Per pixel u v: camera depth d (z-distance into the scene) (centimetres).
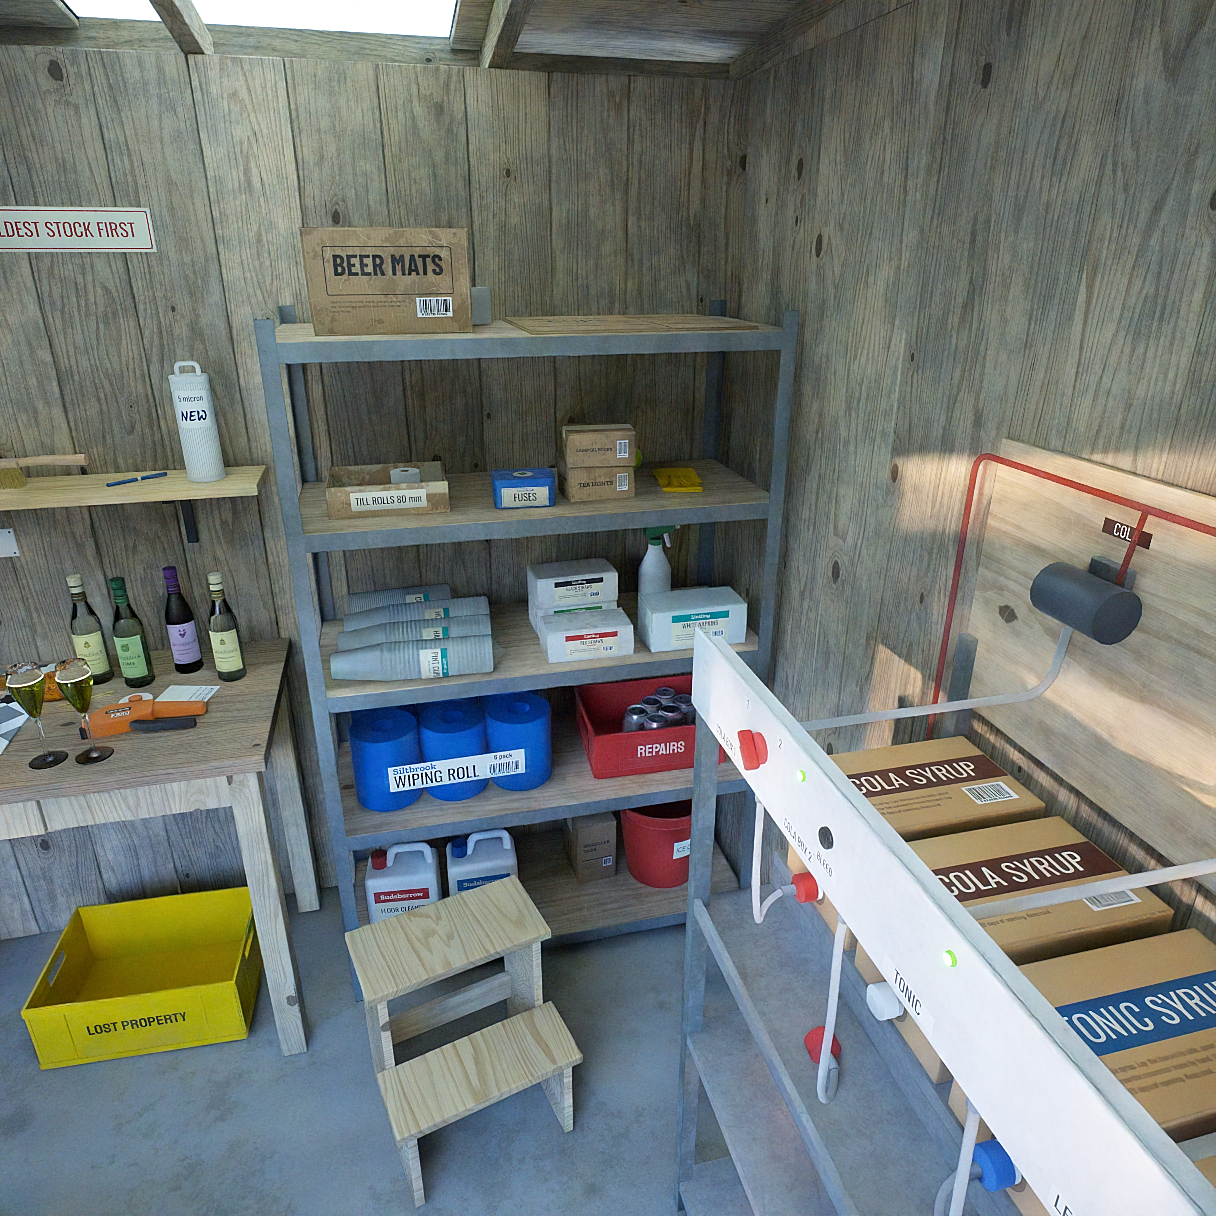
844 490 179.4
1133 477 104.7
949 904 72.8
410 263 168.1
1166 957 96.8
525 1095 197.1
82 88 174.6
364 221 196.1
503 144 197.1
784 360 184.4
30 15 177.0
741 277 220.3
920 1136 106.2
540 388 220.0
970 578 142.0
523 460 226.0
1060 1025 61.4
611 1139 187.3
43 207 180.3
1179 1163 52.1
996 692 133.1
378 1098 196.4
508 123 195.8
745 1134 136.5
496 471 194.9
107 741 178.6
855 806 85.6
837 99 168.1
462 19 185.3
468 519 183.2
